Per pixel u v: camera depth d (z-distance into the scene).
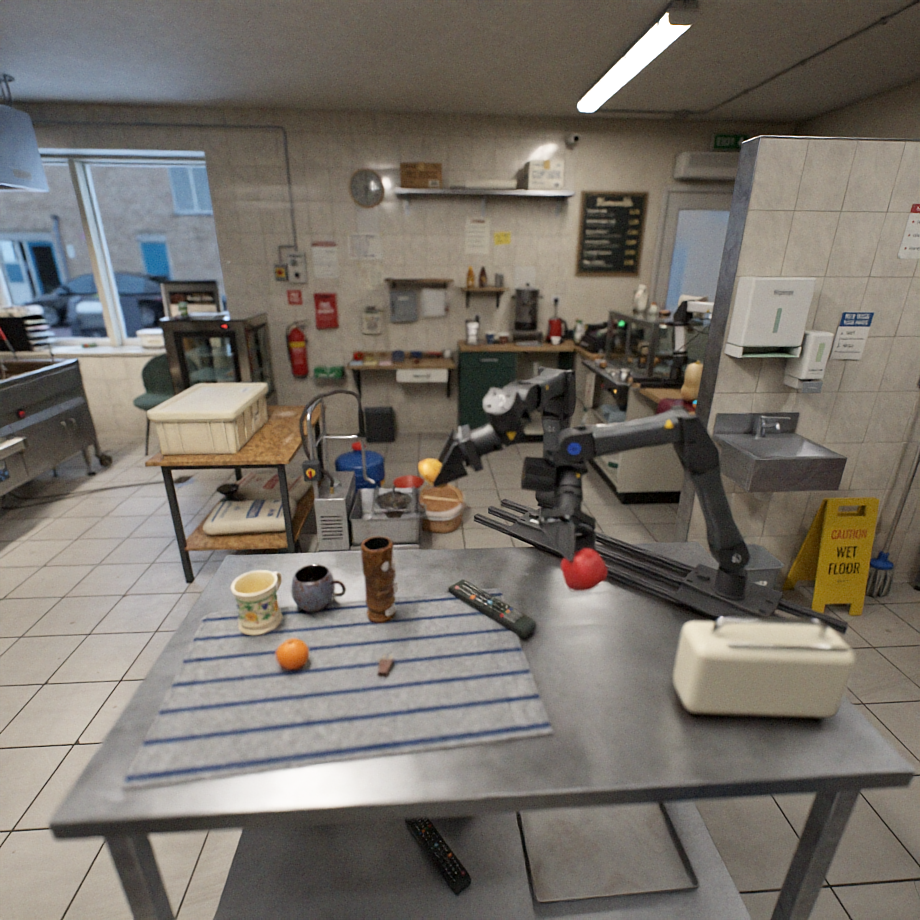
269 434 2.862
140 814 0.734
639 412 3.442
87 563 2.940
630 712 0.905
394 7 2.438
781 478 2.152
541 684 0.963
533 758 0.820
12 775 1.740
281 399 4.985
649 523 3.431
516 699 0.925
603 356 4.145
